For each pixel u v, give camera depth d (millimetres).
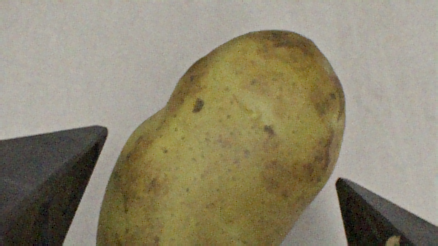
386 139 142
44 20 152
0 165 66
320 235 133
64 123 142
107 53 149
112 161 138
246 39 106
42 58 148
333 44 151
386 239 81
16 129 141
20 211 54
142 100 144
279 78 96
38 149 78
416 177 138
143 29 152
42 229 68
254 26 153
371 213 89
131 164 96
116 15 153
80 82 146
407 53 151
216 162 91
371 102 145
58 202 72
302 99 95
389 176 138
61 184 71
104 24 152
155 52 150
